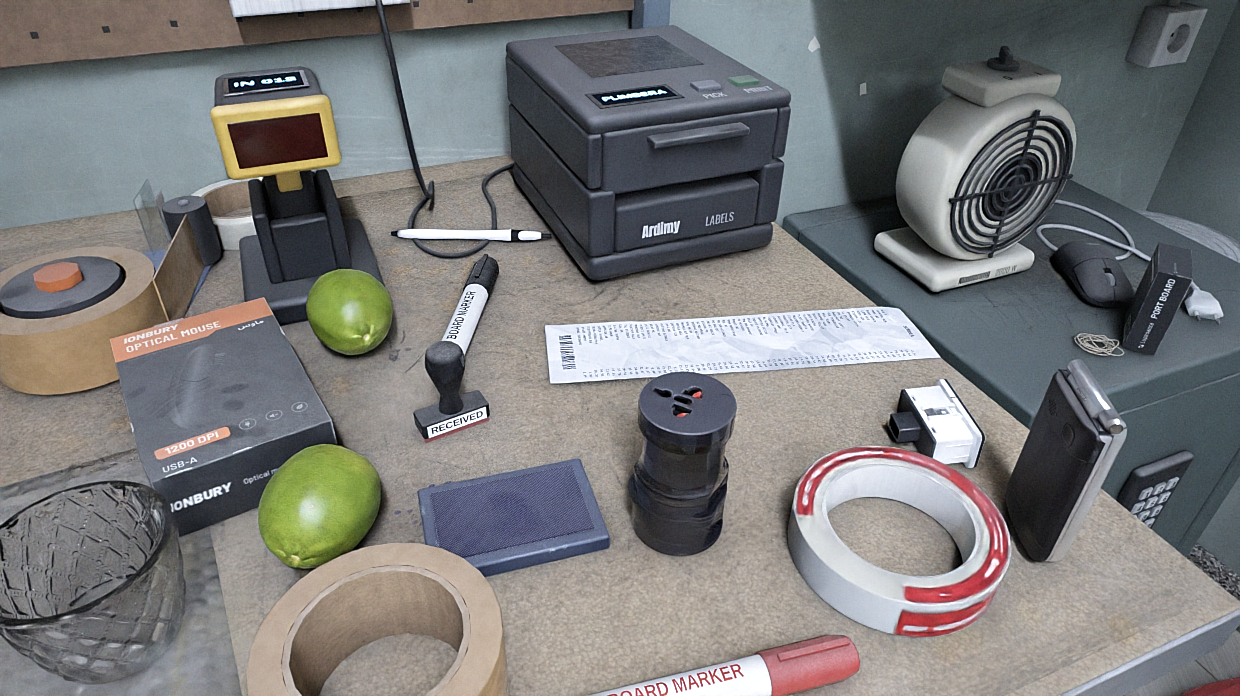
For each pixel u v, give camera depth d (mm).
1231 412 932
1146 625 409
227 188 743
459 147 853
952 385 563
